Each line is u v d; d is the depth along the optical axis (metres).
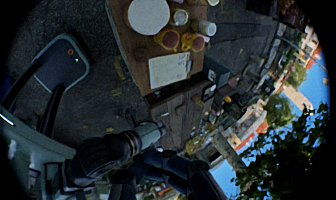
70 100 1.171
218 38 1.653
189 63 0.667
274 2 0.544
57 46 0.564
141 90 0.657
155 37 0.437
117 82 1.398
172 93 0.875
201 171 0.067
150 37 0.458
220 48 1.855
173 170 0.084
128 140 0.202
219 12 1.264
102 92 1.376
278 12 0.660
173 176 0.093
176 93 0.870
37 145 0.210
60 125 1.290
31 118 0.891
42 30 0.498
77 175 0.135
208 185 0.053
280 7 0.602
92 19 0.745
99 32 0.874
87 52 0.904
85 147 0.135
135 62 0.514
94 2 0.636
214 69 0.773
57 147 0.305
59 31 0.626
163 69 0.621
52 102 0.612
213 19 1.329
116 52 1.122
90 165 0.124
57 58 0.623
